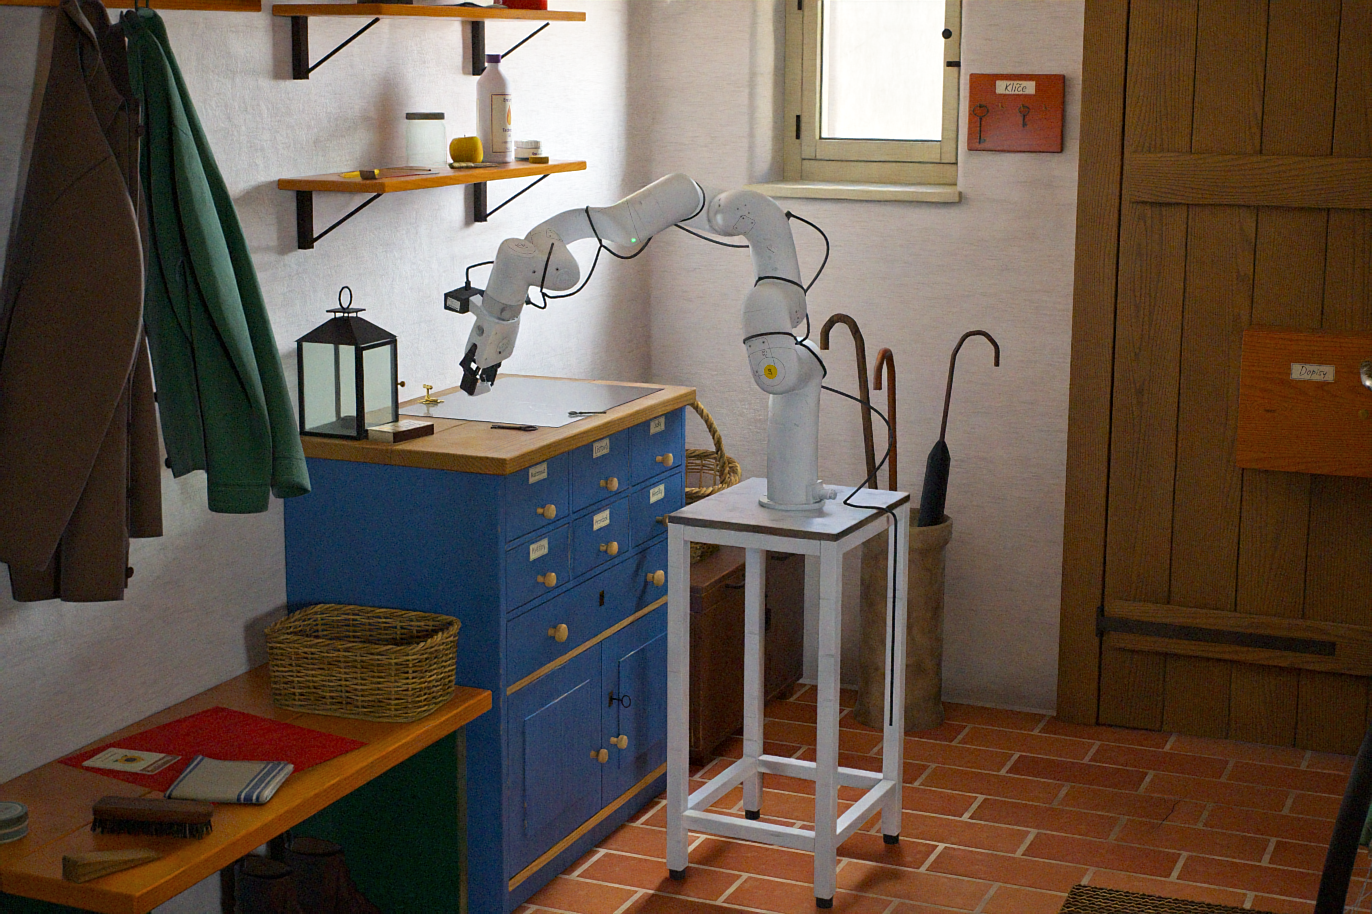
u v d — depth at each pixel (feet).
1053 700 16.253
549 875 12.953
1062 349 15.752
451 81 13.846
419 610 12.137
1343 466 14.570
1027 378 15.897
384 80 13.076
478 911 12.335
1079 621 15.902
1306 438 14.637
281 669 11.394
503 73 13.643
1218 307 15.091
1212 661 15.550
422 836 11.915
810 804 14.317
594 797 13.325
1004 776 14.890
